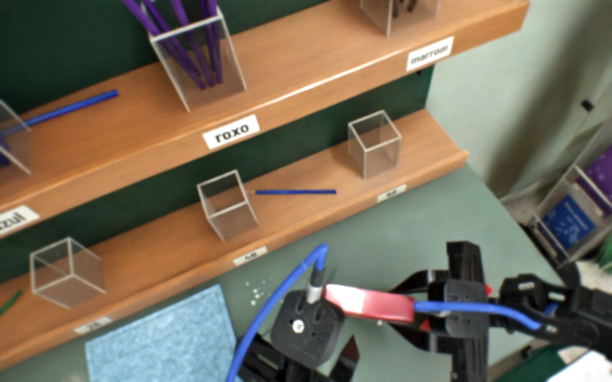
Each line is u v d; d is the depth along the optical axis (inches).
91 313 24.49
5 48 15.27
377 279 25.70
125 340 24.99
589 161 34.64
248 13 18.72
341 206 26.81
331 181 28.55
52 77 17.10
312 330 11.54
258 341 14.92
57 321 24.80
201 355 24.08
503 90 36.11
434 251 26.36
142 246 27.21
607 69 42.14
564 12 30.48
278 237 26.04
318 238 27.66
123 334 25.21
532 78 36.62
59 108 17.23
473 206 27.86
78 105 17.25
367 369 22.91
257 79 17.38
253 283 26.38
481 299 13.42
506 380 43.65
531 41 31.77
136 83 18.00
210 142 16.27
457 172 29.50
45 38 15.68
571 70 38.69
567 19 31.41
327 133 28.72
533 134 47.46
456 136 39.43
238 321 25.13
